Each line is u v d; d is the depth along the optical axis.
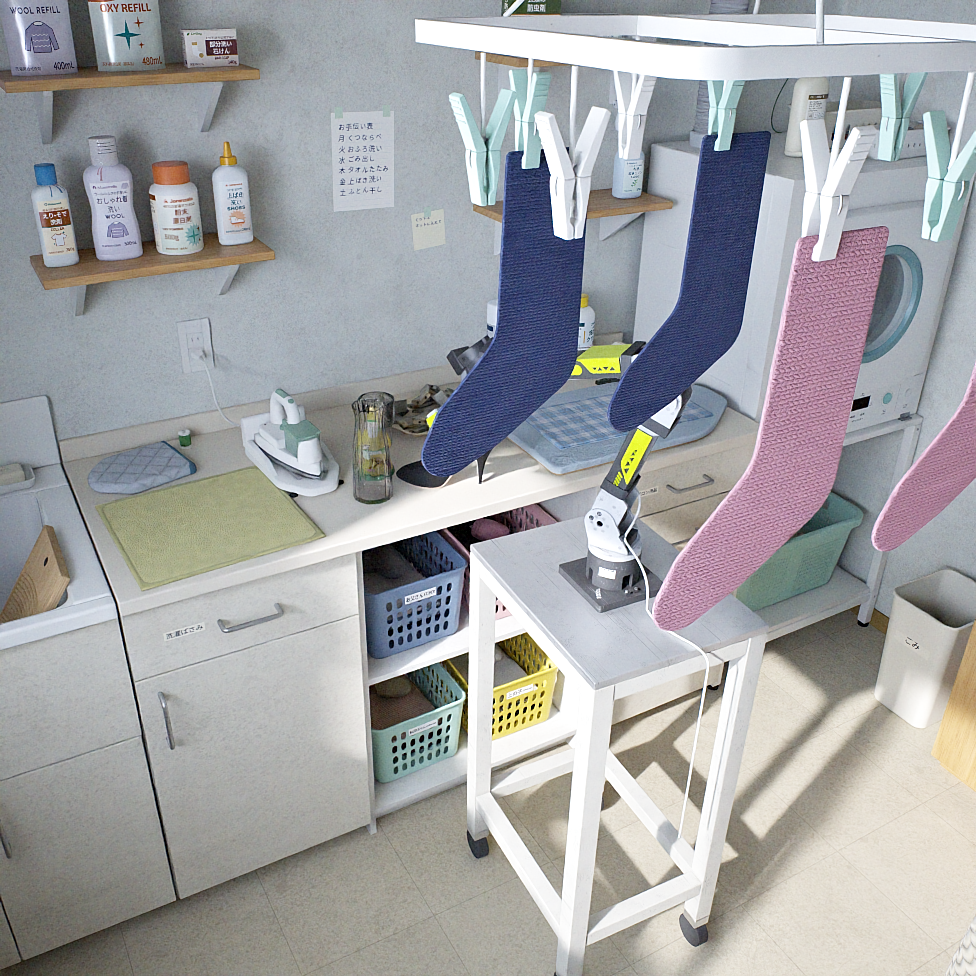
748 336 2.325
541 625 1.637
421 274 2.348
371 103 2.105
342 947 2.028
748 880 2.192
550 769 2.207
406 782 2.338
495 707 2.397
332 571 1.874
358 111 2.098
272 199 2.090
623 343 2.646
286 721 1.981
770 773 2.482
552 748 2.551
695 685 2.654
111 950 2.009
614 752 2.541
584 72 2.327
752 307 2.291
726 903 2.137
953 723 2.373
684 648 1.583
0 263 1.878
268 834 2.096
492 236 2.399
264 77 1.972
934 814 2.366
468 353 1.649
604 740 1.580
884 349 2.430
